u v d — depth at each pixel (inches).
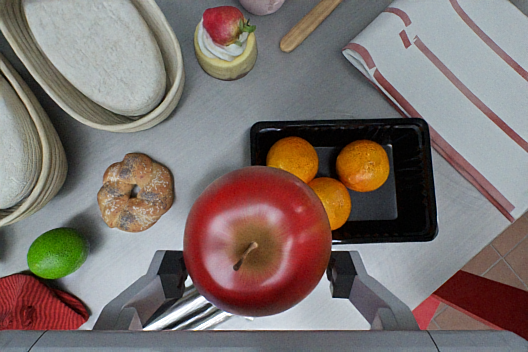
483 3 15.02
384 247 13.76
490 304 26.60
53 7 11.97
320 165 14.11
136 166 12.83
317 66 14.70
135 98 11.64
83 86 11.64
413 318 4.36
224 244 4.75
